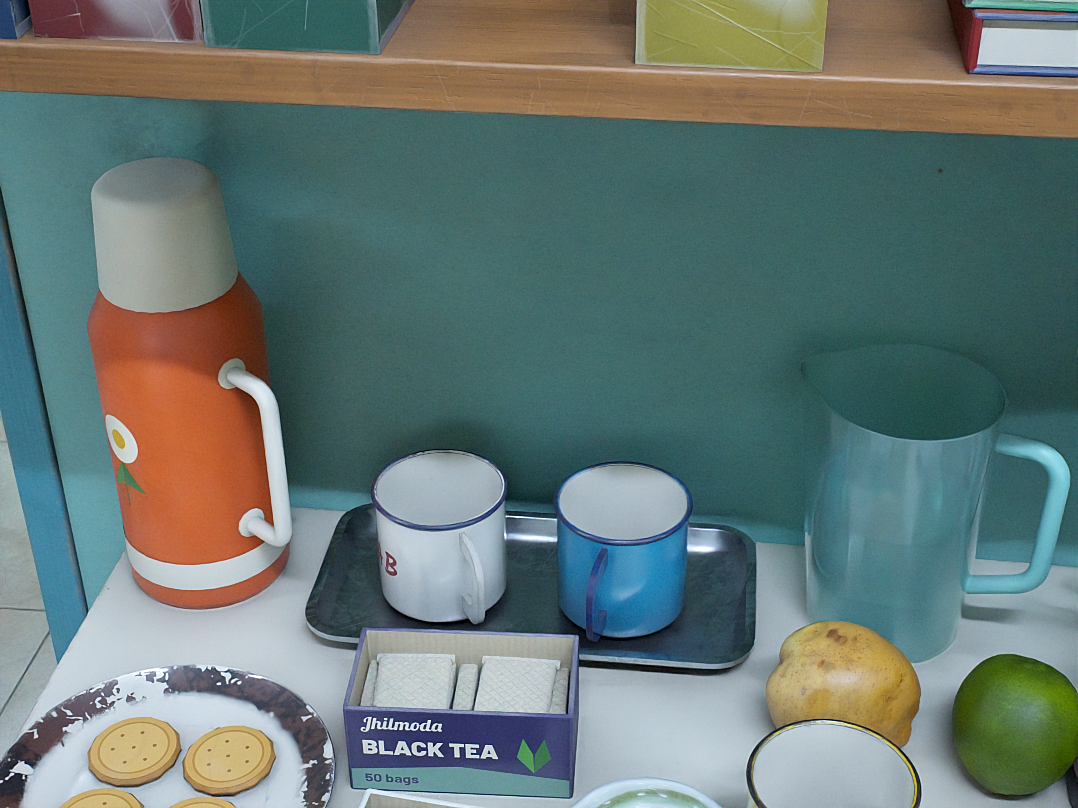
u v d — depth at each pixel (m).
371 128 0.977
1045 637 1.010
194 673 0.969
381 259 1.025
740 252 0.987
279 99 0.658
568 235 0.997
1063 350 0.992
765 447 1.060
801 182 0.957
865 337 1.006
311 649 1.008
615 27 0.669
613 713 0.957
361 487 1.125
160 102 0.988
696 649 1.001
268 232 1.026
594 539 0.962
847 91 0.622
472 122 0.966
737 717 0.953
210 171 0.941
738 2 0.614
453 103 0.648
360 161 0.990
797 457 1.061
